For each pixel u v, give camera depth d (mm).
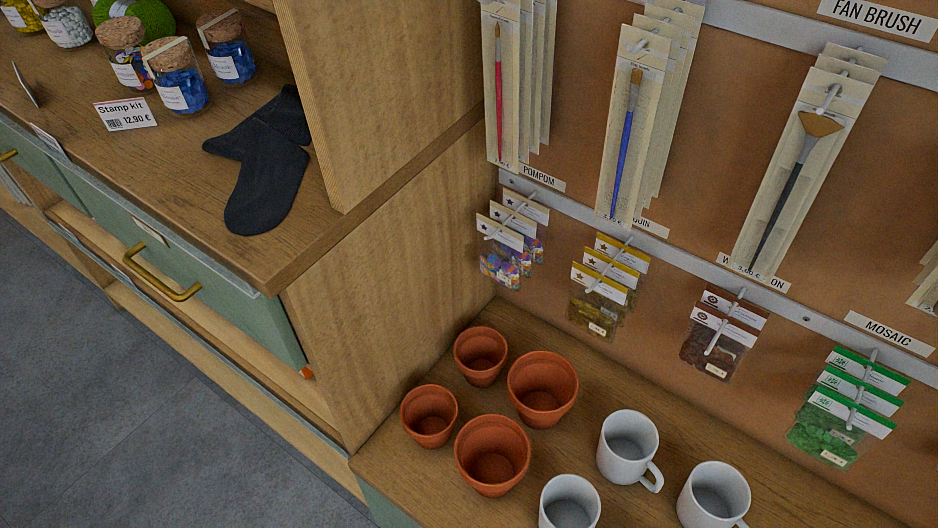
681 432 1008
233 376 1449
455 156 850
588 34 708
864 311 718
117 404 1521
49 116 849
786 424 927
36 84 901
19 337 1660
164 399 1525
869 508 922
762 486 948
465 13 724
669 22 610
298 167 759
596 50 715
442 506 943
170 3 991
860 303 715
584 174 853
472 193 939
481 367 1091
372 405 979
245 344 1164
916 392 746
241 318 812
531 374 1028
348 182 686
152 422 1486
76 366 1595
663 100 615
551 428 1020
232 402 1514
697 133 704
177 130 820
